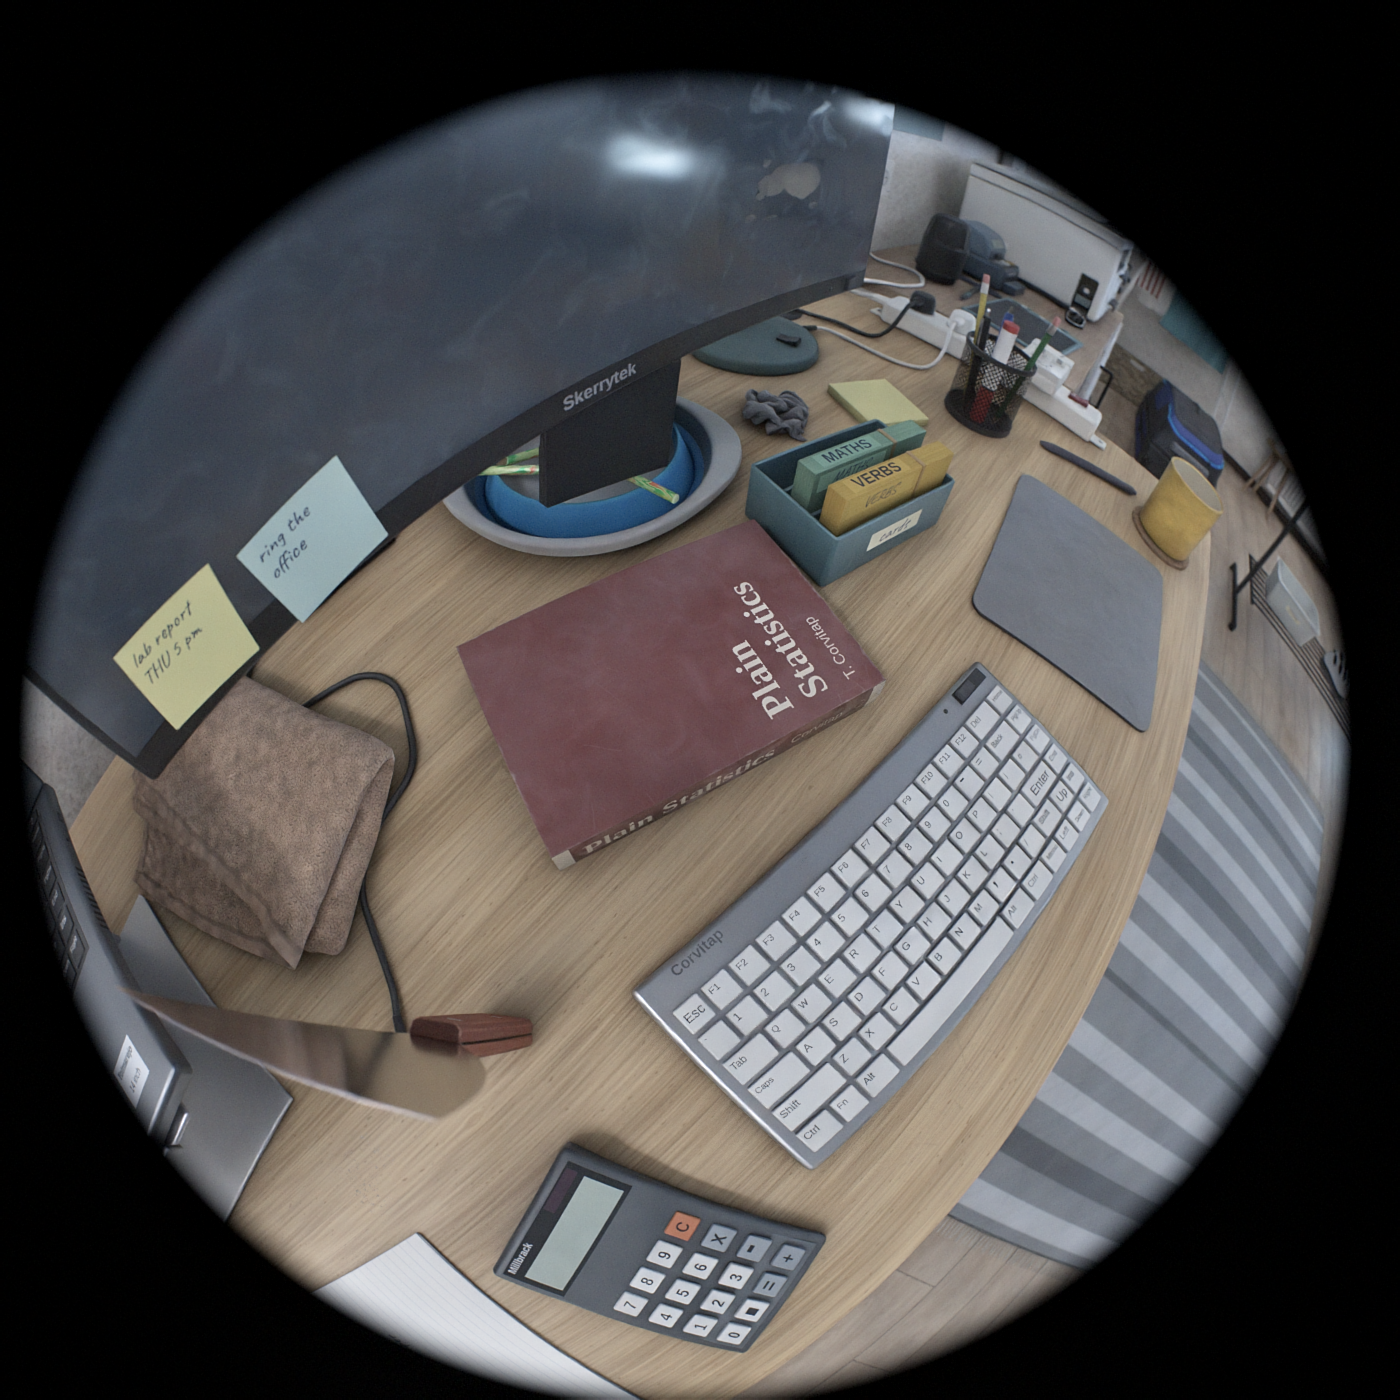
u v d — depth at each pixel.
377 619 0.407
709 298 0.259
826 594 0.424
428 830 0.343
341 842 0.306
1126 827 0.354
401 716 0.374
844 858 0.327
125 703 0.143
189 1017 0.092
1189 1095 0.821
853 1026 0.287
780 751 0.365
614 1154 0.269
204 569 0.150
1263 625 1.474
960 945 0.307
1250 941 0.975
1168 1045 0.891
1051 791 0.348
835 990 0.296
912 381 0.569
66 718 0.307
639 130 0.141
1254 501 1.911
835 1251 0.241
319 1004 0.292
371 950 0.310
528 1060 0.291
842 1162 0.268
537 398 0.232
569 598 0.381
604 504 0.414
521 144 0.119
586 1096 0.284
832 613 0.383
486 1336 0.199
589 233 0.177
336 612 0.410
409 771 0.354
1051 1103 0.870
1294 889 1.025
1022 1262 0.703
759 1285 0.220
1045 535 0.466
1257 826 1.117
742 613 0.380
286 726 0.336
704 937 0.312
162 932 0.290
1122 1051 0.901
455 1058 0.155
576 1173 0.246
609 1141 0.273
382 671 0.389
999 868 0.325
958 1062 0.292
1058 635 0.417
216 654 0.175
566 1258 0.223
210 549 0.148
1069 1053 0.913
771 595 0.387
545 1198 0.237
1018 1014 0.302
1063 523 0.477
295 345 0.126
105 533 0.104
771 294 0.291
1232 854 1.085
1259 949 0.962
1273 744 1.238
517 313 0.187
